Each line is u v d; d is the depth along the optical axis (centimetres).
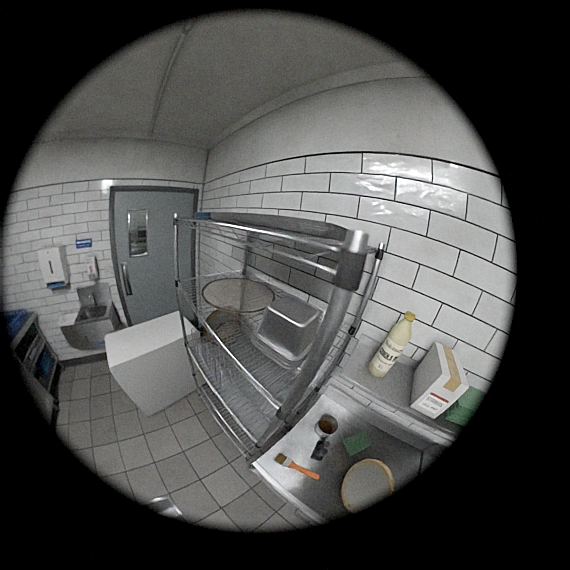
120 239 118.7
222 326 99.0
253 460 69.9
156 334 102.6
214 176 140.6
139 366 78.8
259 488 44.5
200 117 84.9
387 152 36.3
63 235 70.6
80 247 87.6
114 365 62.5
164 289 170.5
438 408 13.8
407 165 32.1
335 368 67.4
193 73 37.0
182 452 64.9
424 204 31.4
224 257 139.2
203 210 166.6
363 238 12.5
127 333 92.5
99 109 35.4
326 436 44.6
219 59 29.9
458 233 22.8
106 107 37.4
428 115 16.3
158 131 94.6
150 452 53.6
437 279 31.2
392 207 41.7
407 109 21.6
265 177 88.9
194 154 139.2
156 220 140.6
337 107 43.7
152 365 88.1
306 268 77.2
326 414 57.3
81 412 48.4
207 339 92.7
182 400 117.5
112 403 78.8
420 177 29.7
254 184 97.4
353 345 60.0
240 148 103.8
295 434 47.8
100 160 74.9
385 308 48.5
